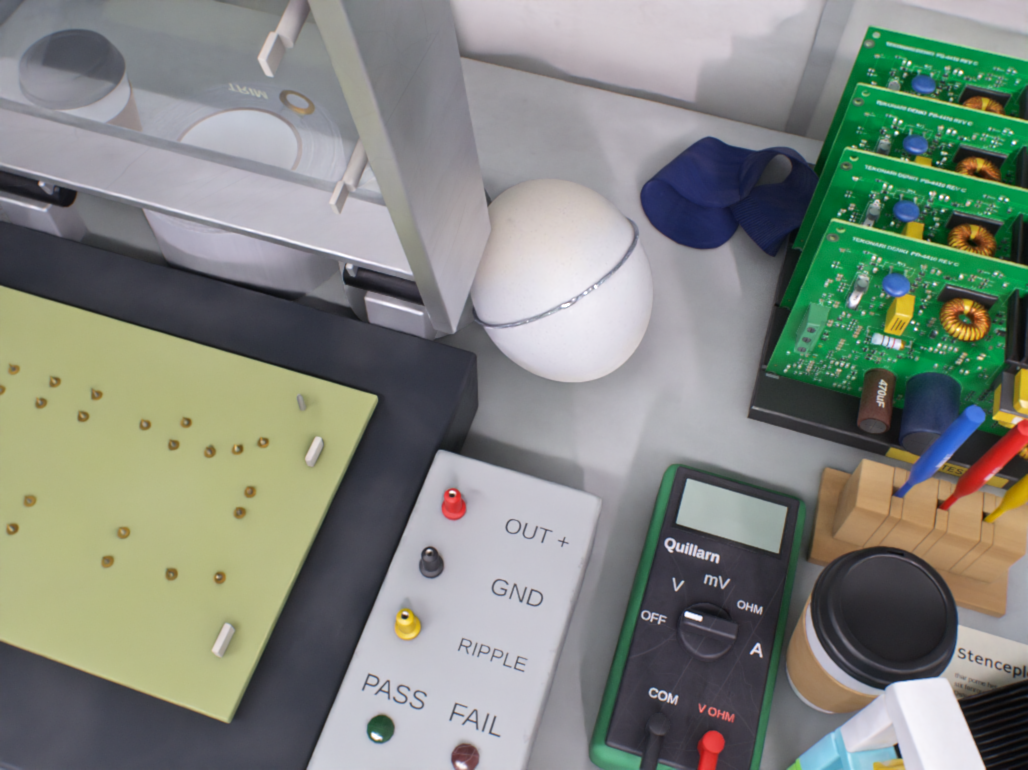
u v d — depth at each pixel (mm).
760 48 710
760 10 685
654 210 691
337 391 530
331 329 563
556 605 467
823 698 479
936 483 526
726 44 716
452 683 447
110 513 490
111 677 447
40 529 485
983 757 488
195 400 525
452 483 500
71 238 609
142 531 485
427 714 439
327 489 499
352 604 478
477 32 779
